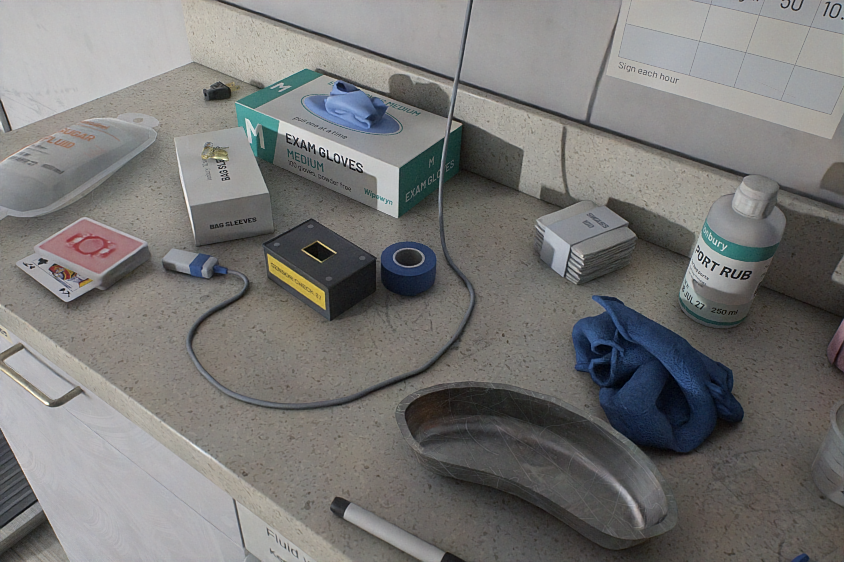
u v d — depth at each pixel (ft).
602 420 1.751
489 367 2.035
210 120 3.100
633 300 2.282
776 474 1.793
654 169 2.365
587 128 2.466
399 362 2.037
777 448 1.855
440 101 2.751
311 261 2.167
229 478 1.761
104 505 3.055
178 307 2.182
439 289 2.290
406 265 2.353
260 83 3.327
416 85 2.781
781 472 1.798
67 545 4.073
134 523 2.905
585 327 2.058
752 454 1.837
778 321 2.230
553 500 1.574
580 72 2.429
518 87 2.602
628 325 1.952
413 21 2.730
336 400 1.904
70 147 2.626
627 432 1.824
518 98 2.626
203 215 2.351
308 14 3.033
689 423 1.872
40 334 2.083
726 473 1.789
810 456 1.840
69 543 4.004
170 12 3.576
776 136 2.162
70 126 2.744
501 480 1.661
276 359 2.030
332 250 2.209
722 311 2.143
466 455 1.796
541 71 2.514
